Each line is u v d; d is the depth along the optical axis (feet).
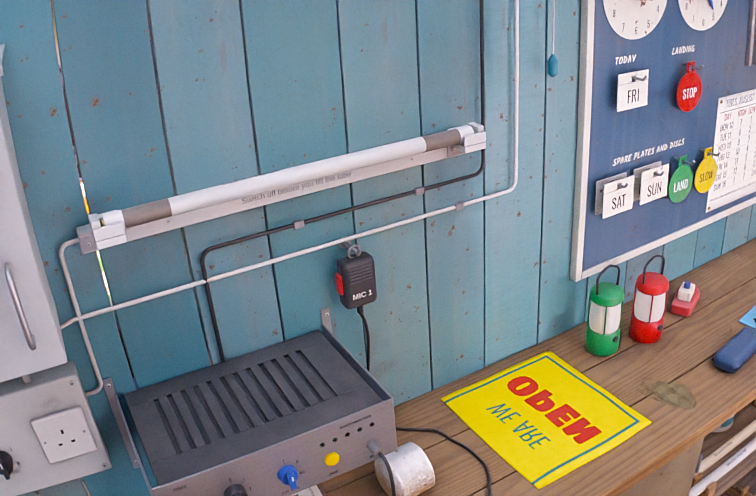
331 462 3.138
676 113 4.957
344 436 3.153
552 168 4.483
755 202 6.029
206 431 3.021
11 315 2.368
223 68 3.085
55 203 2.825
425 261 4.142
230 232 3.371
